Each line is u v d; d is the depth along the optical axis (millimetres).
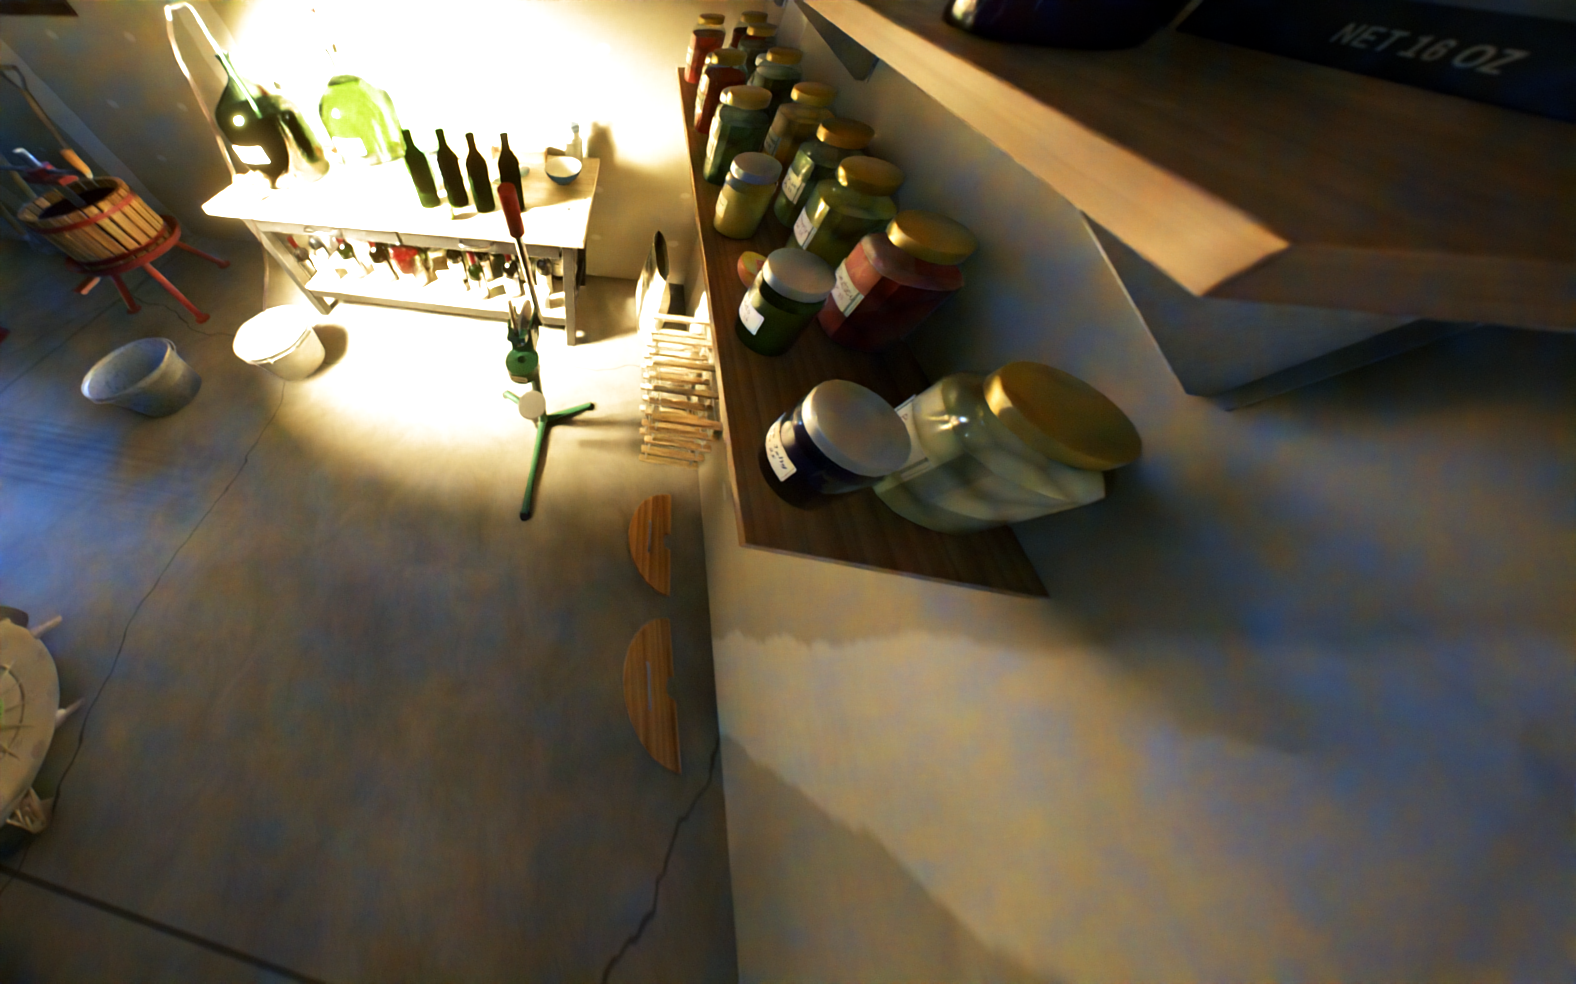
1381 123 114
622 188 1749
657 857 877
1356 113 119
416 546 1303
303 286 1851
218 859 886
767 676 778
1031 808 317
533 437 1555
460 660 1108
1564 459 153
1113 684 276
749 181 563
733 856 855
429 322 1982
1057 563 315
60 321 2033
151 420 1637
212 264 2327
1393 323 184
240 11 1448
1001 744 344
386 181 1550
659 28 1275
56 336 1963
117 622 1180
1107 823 272
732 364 473
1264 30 160
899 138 545
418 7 1343
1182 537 250
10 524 1372
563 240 1280
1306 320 191
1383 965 178
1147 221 101
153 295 2154
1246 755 219
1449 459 174
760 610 837
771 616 785
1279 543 215
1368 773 185
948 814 385
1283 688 209
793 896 625
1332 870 191
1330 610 198
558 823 911
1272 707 212
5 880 872
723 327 513
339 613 1185
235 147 1372
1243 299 89
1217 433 240
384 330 1951
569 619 1166
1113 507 284
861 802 500
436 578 1241
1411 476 182
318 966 795
